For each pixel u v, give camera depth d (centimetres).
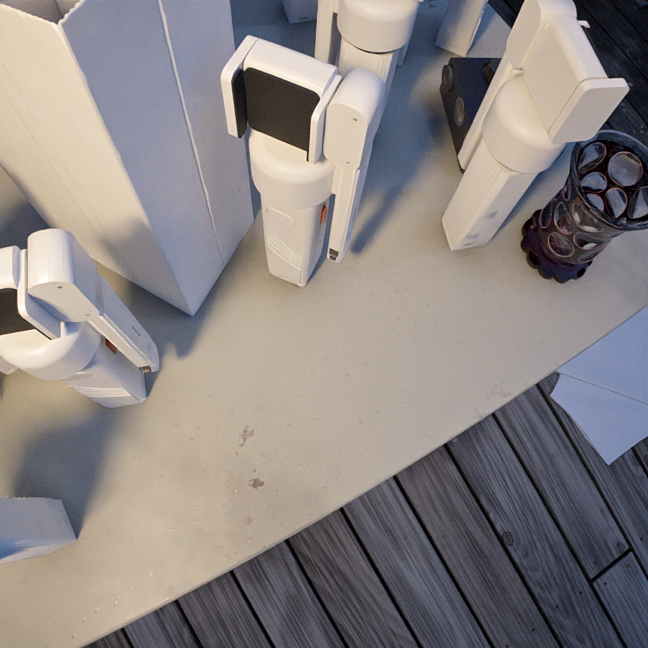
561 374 140.8
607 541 129.5
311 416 48.8
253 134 34.0
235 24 60.8
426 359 50.9
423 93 59.4
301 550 125.7
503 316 52.5
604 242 46.7
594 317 53.0
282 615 121.2
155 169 31.1
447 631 122.0
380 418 49.1
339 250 43.3
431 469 132.7
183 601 120.7
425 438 48.8
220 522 45.8
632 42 178.4
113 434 47.3
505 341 51.8
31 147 31.7
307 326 51.1
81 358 32.1
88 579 43.7
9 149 34.5
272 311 51.3
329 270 52.7
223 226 46.5
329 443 48.2
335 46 46.9
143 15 22.7
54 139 28.6
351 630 121.1
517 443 135.6
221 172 40.4
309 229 41.2
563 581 126.3
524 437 136.1
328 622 121.4
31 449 46.4
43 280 24.1
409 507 130.0
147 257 40.5
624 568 127.7
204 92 31.7
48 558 43.9
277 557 125.0
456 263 53.7
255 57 28.1
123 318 33.7
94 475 46.2
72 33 19.3
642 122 167.5
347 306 51.8
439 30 59.4
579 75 29.6
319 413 48.9
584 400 139.0
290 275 50.1
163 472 46.7
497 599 124.6
